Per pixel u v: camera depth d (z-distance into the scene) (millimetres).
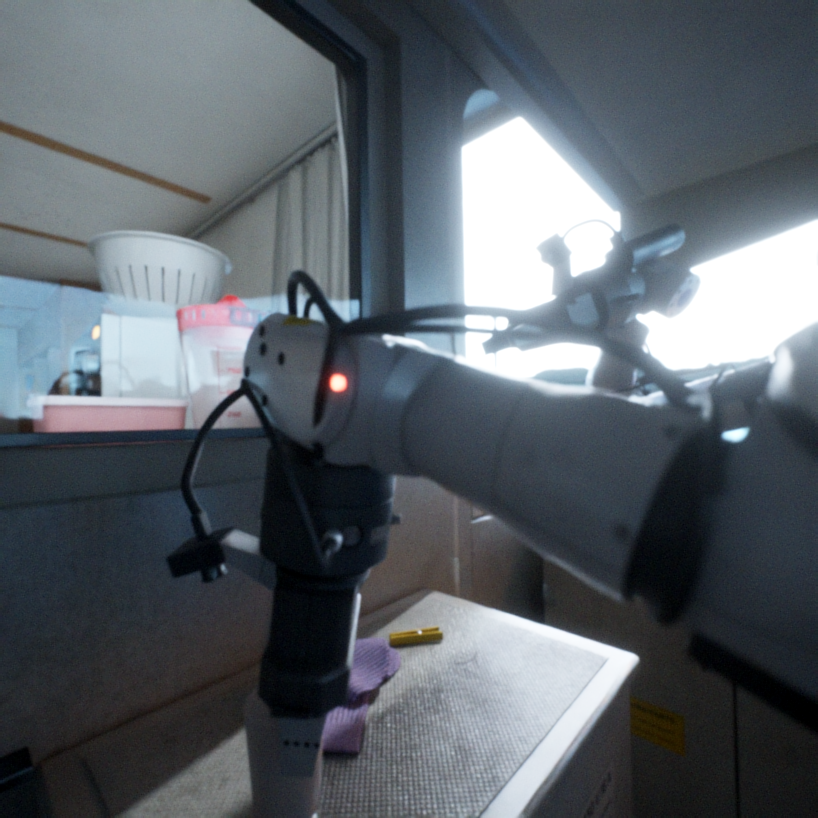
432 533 826
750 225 1411
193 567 286
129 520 460
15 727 391
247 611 553
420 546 800
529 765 383
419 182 821
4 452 420
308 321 230
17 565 394
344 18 749
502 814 335
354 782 366
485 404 181
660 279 566
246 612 552
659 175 1464
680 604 126
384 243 809
